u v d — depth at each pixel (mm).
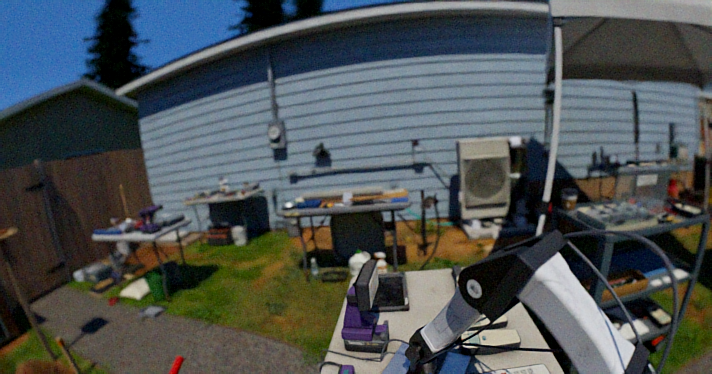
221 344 1768
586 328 211
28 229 2160
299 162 4110
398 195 2532
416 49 3470
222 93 4053
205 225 4663
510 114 3459
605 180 3380
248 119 4086
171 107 4260
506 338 603
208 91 4089
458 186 3470
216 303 2339
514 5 2813
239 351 1696
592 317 214
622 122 3095
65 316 1913
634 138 3091
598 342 196
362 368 634
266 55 3731
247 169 4273
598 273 250
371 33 3519
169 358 1574
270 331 1907
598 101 3122
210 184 4453
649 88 2813
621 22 1660
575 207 1217
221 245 3979
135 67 16981
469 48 3349
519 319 699
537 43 3128
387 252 3143
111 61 15260
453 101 3565
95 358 1429
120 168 4015
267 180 4269
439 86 3552
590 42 2129
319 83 3795
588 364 202
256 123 4075
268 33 3435
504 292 290
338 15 3244
